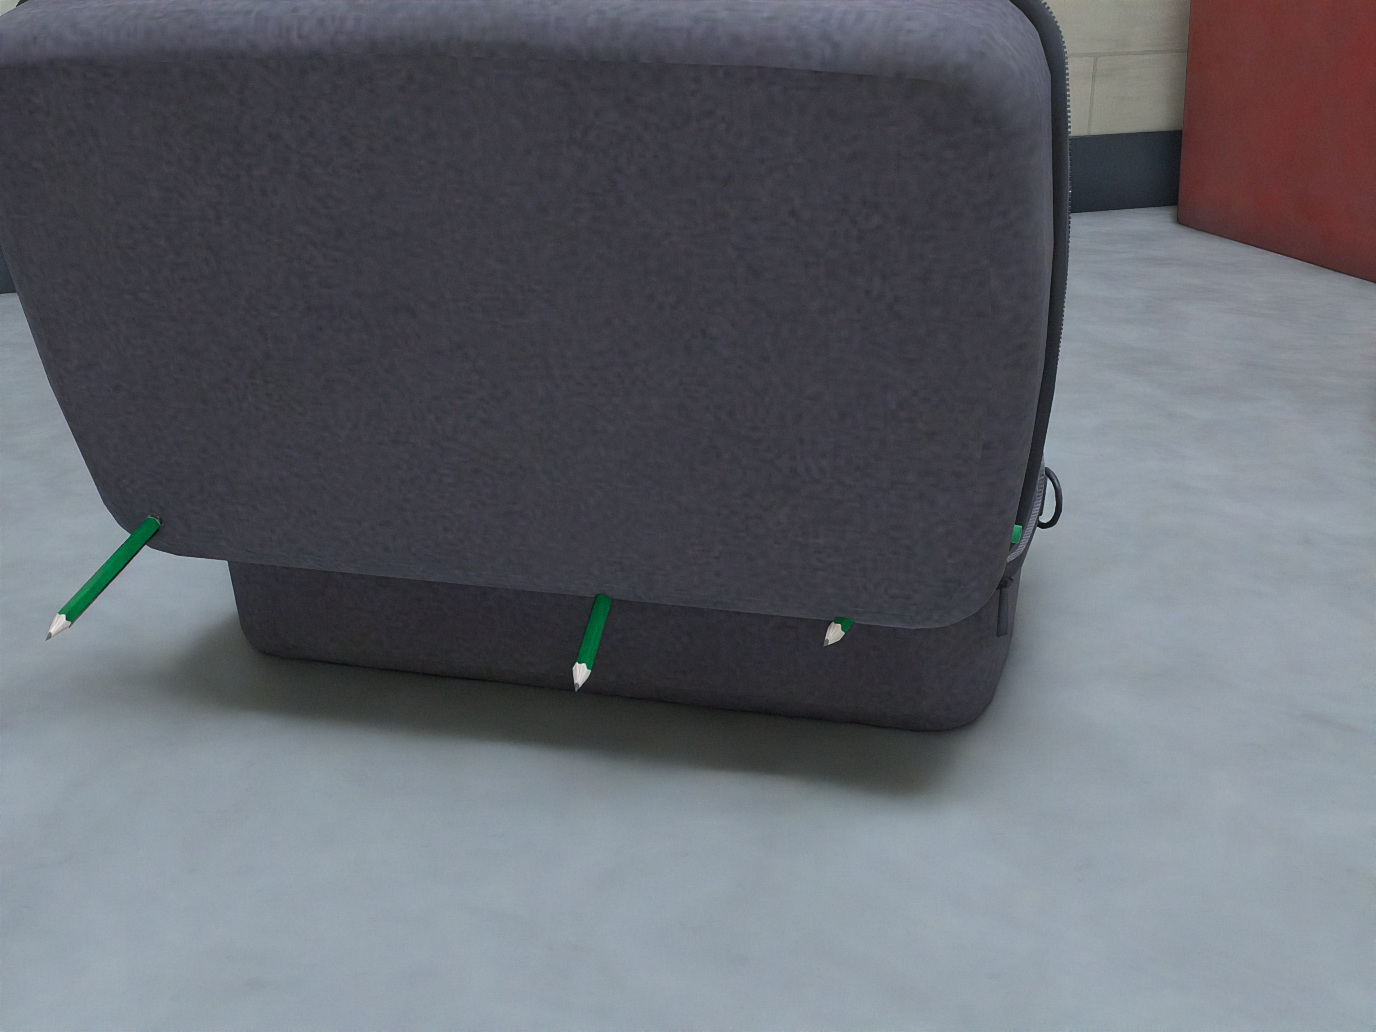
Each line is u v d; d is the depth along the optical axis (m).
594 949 0.534
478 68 0.478
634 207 0.493
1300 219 1.585
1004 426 0.508
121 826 0.612
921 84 0.446
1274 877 0.570
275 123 0.508
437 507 0.590
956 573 0.547
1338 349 1.267
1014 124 0.449
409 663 0.725
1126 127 1.861
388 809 0.621
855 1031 0.493
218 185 0.528
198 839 0.602
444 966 0.527
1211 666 0.731
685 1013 0.502
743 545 0.563
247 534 0.624
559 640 0.695
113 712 0.701
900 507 0.536
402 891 0.568
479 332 0.537
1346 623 0.774
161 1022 0.501
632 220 0.496
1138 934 0.539
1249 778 0.636
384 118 0.497
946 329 0.491
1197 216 1.758
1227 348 1.274
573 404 0.545
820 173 0.470
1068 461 1.012
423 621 0.710
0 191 0.553
